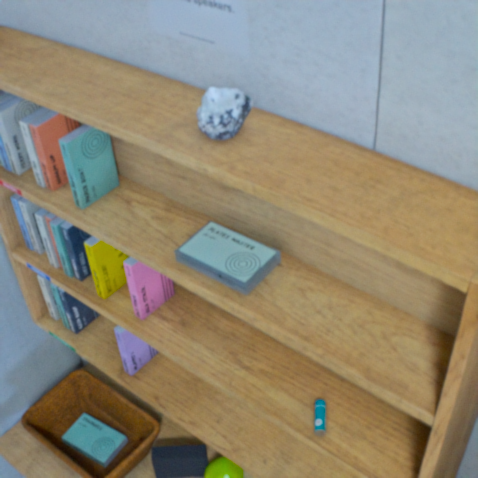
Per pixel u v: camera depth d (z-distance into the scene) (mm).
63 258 1131
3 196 1156
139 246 922
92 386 1443
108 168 986
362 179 660
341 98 685
